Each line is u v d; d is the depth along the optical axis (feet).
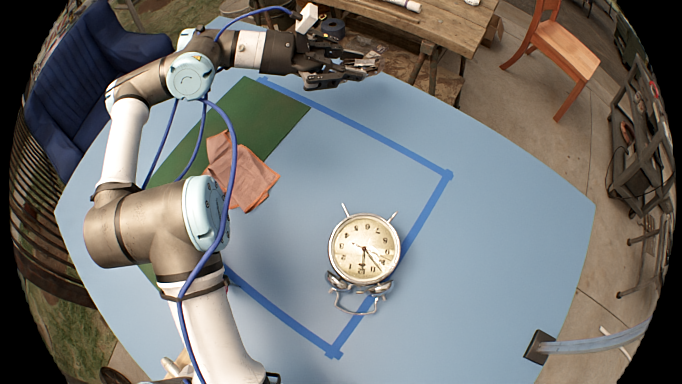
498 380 1.345
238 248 1.734
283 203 1.841
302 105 2.128
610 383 2.482
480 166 1.906
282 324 1.554
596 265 3.890
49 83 2.510
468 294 1.582
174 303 0.789
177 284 0.767
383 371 1.432
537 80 5.623
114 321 1.509
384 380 1.410
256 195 1.839
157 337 1.493
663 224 2.385
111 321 1.506
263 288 1.637
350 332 1.529
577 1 8.751
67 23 4.369
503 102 5.313
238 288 1.637
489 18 2.715
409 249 1.706
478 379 1.365
